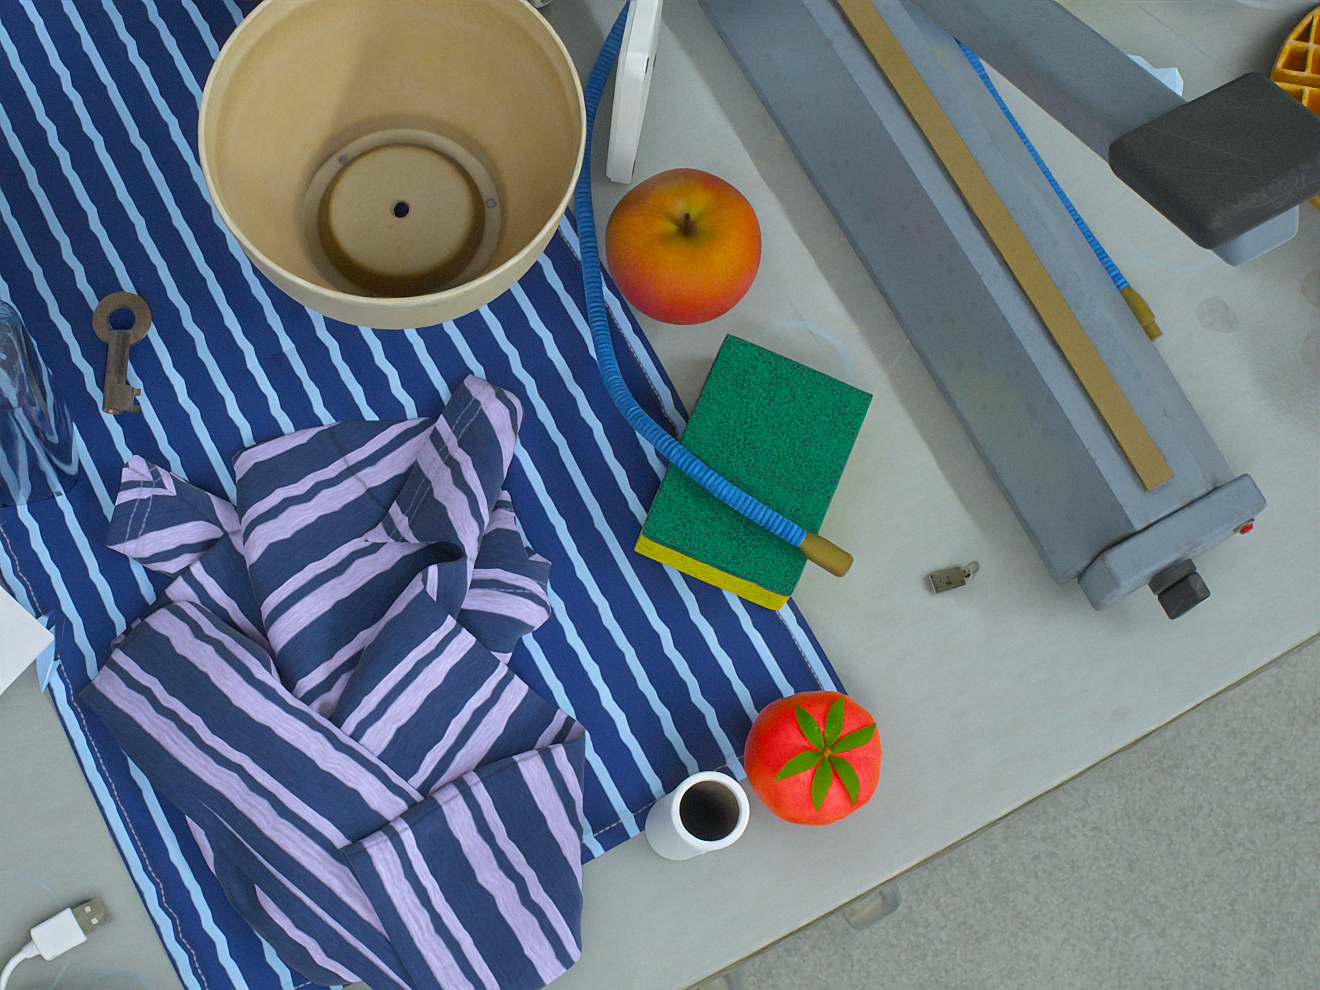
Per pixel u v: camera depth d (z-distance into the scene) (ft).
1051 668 3.103
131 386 3.235
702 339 3.279
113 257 3.338
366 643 3.082
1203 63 3.421
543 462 3.218
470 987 2.923
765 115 3.400
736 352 3.158
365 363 3.272
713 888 3.011
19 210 3.367
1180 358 3.256
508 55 3.198
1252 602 3.128
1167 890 5.865
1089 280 3.153
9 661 3.096
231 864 2.992
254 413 3.250
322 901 2.932
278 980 2.977
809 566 3.161
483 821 2.991
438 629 2.992
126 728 3.057
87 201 3.369
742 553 3.056
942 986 5.796
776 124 3.369
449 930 2.948
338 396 3.257
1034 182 3.238
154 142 3.400
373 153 3.325
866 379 3.254
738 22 3.371
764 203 3.351
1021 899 5.869
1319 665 6.064
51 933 2.979
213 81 3.040
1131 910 5.849
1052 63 2.669
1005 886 5.882
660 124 3.398
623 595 3.149
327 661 3.060
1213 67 3.419
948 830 3.030
